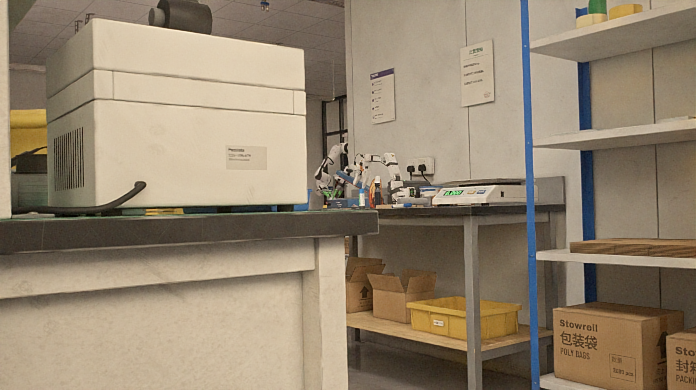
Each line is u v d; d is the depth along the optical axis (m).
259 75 0.716
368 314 3.304
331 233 0.739
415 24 3.533
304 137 0.750
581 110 2.697
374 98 3.805
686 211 2.384
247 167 0.703
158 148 0.644
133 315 0.669
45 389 0.616
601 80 2.652
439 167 3.399
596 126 2.672
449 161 3.341
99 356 0.647
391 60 3.695
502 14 3.055
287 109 0.737
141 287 0.675
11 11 0.875
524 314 2.973
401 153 3.636
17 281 0.574
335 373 0.773
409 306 2.856
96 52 0.610
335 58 9.582
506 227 3.051
